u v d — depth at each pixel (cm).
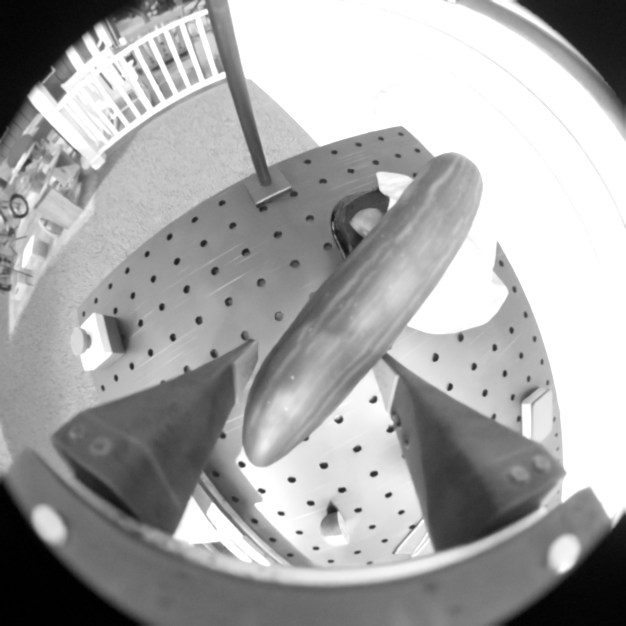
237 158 114.7
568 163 19.2
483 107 29.1
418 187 8.9
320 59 58.9
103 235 109.0
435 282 9.1
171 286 30.7
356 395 29.0
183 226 32.2
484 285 23.7
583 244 24.7
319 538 25.2
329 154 34.5
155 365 28.9
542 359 30.1
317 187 33.3
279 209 32.6
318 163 34.1
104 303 30.1
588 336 29.0
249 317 30.2
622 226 12.9
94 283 103.9
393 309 8.6
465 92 29.8
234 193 33.1
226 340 29.7
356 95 61.7
